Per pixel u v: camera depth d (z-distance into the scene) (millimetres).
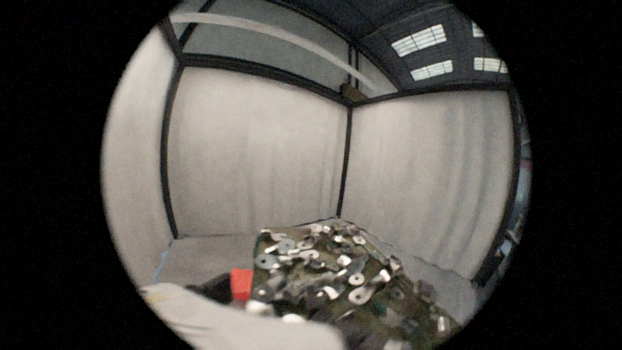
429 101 496
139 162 204
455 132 400
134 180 172
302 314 83
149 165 261
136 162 182
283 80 629
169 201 380
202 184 514
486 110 236
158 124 301
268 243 201
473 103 289
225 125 546
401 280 112
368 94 4319
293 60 2562
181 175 440
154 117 252
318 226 249
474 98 277
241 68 484
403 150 647
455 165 408
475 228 289
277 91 662
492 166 245
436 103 459
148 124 228
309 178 885
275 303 92
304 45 379
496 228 182
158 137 316
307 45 379
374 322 68
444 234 409
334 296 108
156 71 170
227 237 581
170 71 258
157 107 254
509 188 155
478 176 302
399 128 673
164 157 348
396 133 695
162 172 348
